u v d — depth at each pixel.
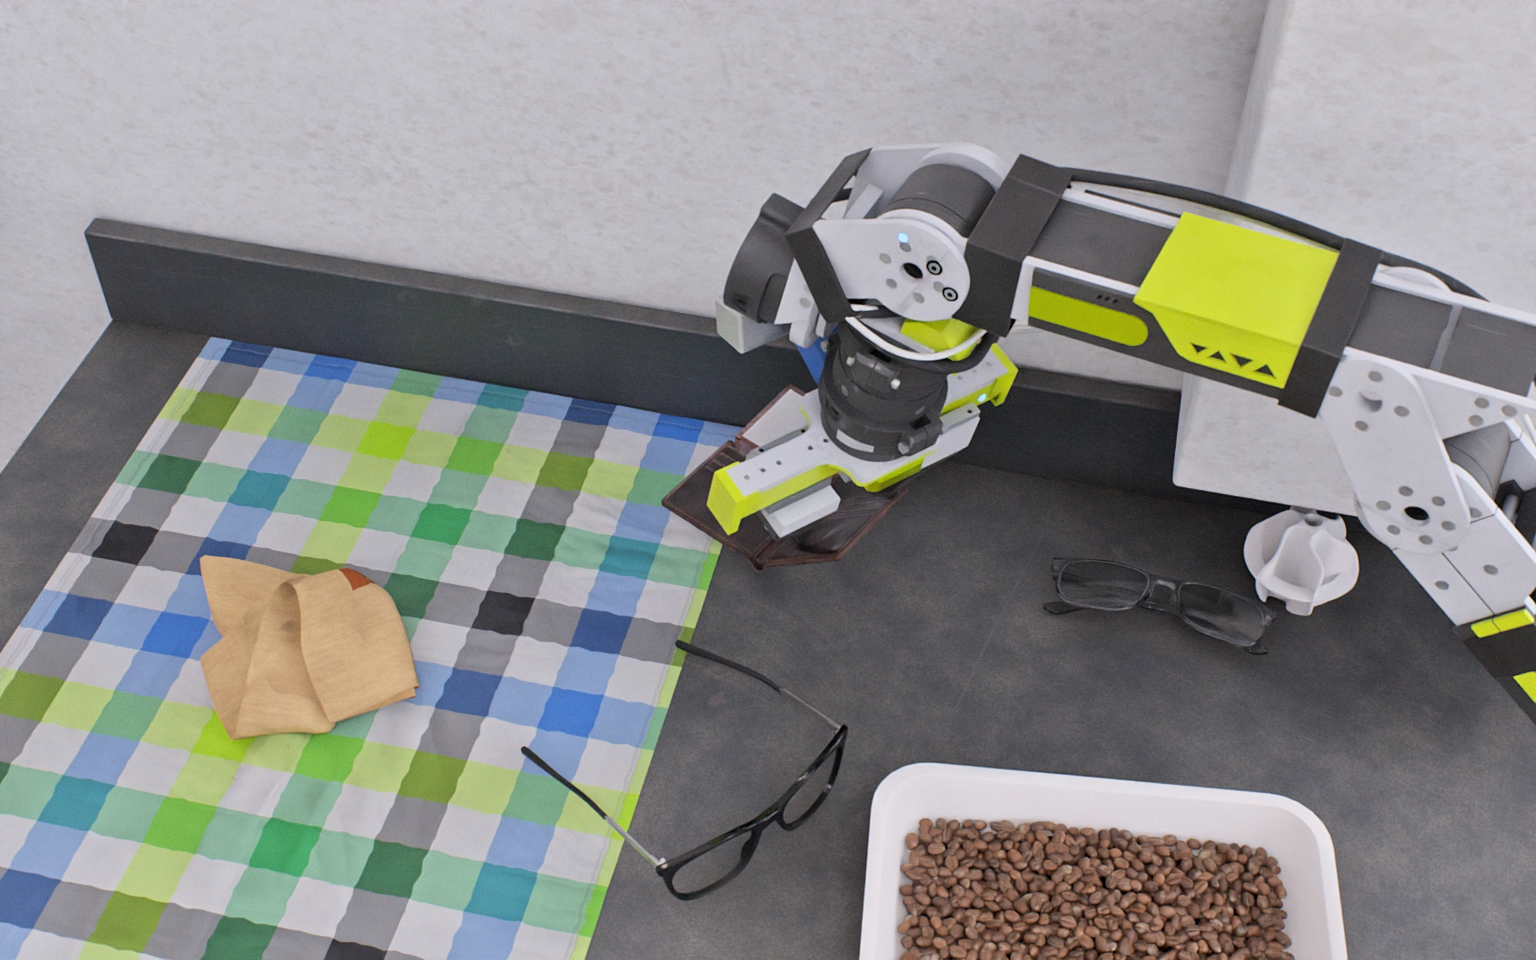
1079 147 1.081
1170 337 0.807
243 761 1.073
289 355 1.316
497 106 1.154
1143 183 0.853
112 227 1.287
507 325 1.256
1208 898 1.007
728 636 1.146
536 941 0.996
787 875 1.028
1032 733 1.099
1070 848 1.024
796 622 1.155
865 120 1.101
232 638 1.105
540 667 1.125
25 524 1.200
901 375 0.904
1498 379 0.766
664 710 1.105
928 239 0.834
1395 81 0.874
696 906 1.014
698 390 1.260
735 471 0.960
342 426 1.267
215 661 1.106
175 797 1.054
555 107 1.144
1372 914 1.018
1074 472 1.236
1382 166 0.908
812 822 1.053
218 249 1.273
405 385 1.297
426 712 1.100
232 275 1.281
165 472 1.234
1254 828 1.032
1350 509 1.071
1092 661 1.138
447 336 1.276
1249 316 0.793
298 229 1.265
